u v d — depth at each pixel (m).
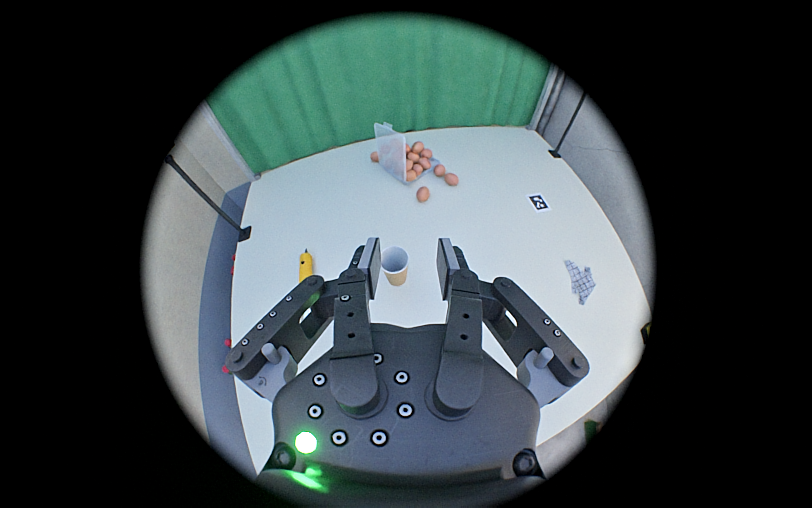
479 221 0.635
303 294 0.085
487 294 0.090
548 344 0.059
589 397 0.381
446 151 0.788
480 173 0.726
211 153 0.819
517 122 0.867
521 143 0.821
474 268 0.573
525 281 0.546
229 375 0.848
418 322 0.524
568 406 0.385
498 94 0.715
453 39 0.462
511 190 0.687
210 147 0.783
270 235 0.668
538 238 0.600
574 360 0.050
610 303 0.486
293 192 0.746
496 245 0.598
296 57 0.430
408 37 0.452
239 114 0.526
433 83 0.657
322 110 0.670
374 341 0.067
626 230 0.720
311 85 0.555
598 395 0.376
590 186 0.910
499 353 0.475
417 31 0.426
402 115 0.778
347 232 0.646
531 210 0.647
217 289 0.953
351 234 0.642
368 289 0.106
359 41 0.437
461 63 0.567
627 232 0.715
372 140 0.849
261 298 0.573
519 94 0.708
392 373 0.057
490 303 0.089
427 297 0.549
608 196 0.792
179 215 0.693
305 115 0.658
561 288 0.527
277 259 0.625
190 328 0.679
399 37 0.444
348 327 0.065
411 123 0.837
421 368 0.058
